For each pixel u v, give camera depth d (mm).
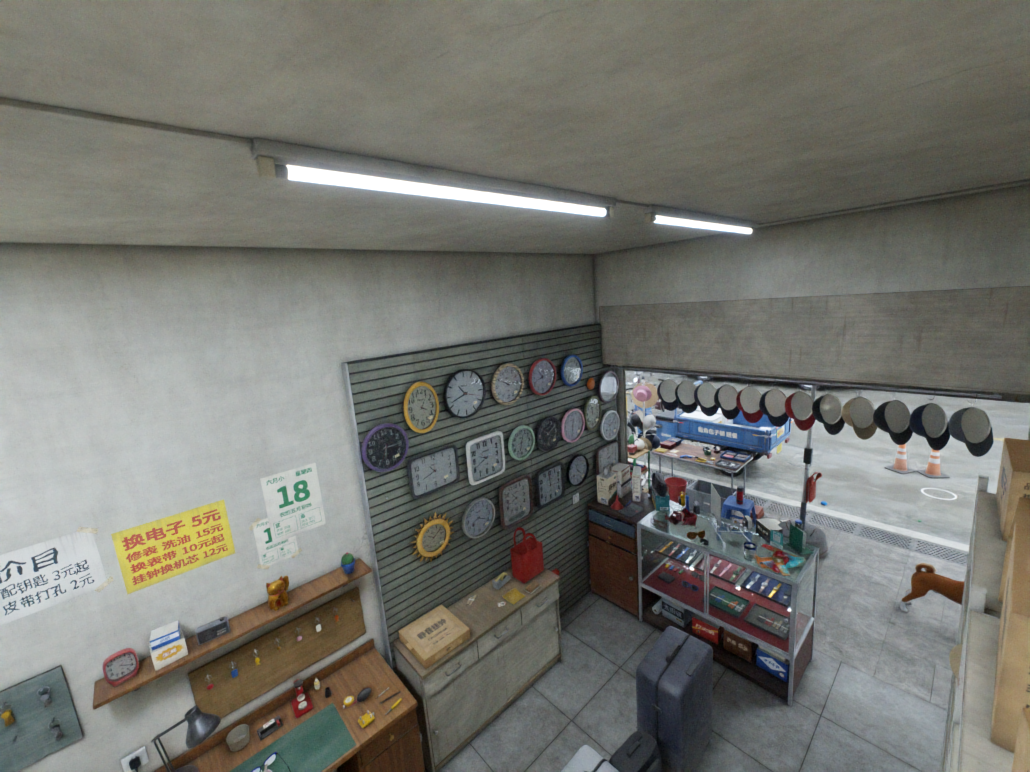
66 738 1818
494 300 3209
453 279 2948
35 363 1678
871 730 2788
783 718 2907
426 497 2882
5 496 1655
